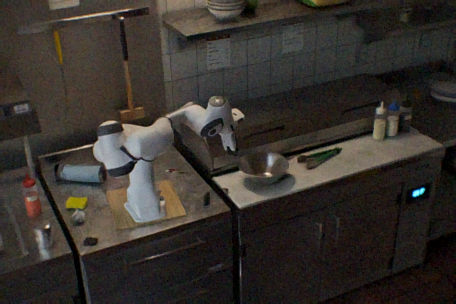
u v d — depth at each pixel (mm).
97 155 2439
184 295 2908
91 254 2581
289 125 3201
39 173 3256
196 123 2523
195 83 3451
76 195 2956
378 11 3815
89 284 2631
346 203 3139
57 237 2652
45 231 2549
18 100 2416
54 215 2797
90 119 3254
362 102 3386
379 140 3338
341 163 3134
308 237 3121
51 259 2531
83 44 3063
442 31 4133
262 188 2947
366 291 3654
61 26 2966
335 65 3849
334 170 3076
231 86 3567
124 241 2633
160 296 2843
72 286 2652
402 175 3249
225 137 2654
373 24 3686
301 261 3176
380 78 3968
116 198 2903
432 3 3961
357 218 3228
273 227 2979
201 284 2927
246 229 2911
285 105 3341
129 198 2827
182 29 3046
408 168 3247
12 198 2928
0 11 2822
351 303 3569
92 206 2871
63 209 2855
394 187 3254
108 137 2328
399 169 3218
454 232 4133
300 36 3627
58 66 3054
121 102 3292
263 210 2908
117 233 2684
